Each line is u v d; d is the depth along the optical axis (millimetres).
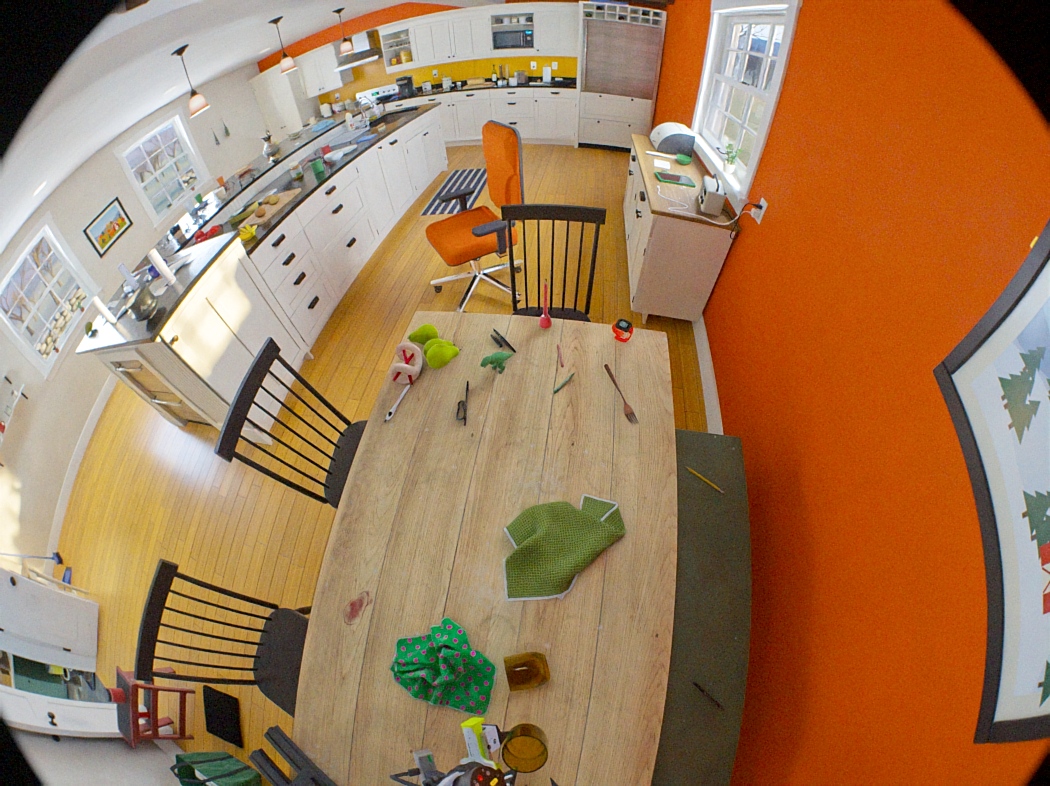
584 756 565
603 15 2190
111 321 995
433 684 615
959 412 349
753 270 1319
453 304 2254
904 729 277
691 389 1906
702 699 840
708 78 1454
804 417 960
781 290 1098
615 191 3096
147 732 674
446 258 1778
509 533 795
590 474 873
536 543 766
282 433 1821
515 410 961
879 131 394
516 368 1028
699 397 1881
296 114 3157
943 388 392
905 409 525
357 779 513
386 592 741
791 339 1047
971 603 253
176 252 1262
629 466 880
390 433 936
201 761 701
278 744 505
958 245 292
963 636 244
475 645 689
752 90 1032
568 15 2239
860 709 431
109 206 1354
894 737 291
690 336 2099
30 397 939
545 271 2401
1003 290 197
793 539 934
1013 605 147
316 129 2285
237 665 1187
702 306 1921
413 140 2532
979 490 286
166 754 692
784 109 796
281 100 2865
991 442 269
